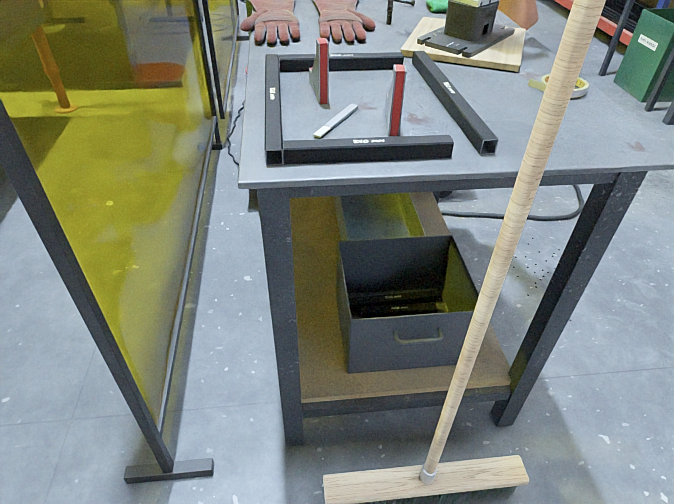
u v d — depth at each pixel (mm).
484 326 671
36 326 1446
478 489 1035
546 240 1797
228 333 1440
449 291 1261
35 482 1106
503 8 1238
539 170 499
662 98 2730
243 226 1823
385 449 1182
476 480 1033
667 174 2162
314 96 832
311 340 1207
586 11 396
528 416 1256
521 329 1474
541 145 480
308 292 1330
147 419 943
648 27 2642
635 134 750
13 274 1608
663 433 1228
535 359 1037
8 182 2012
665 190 2065
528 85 882
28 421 1218
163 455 1043
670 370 1372
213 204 1924
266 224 708
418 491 1014
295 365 955
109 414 1237
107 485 1105
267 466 1145
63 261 651
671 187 2083
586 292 1598
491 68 946
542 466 1158
